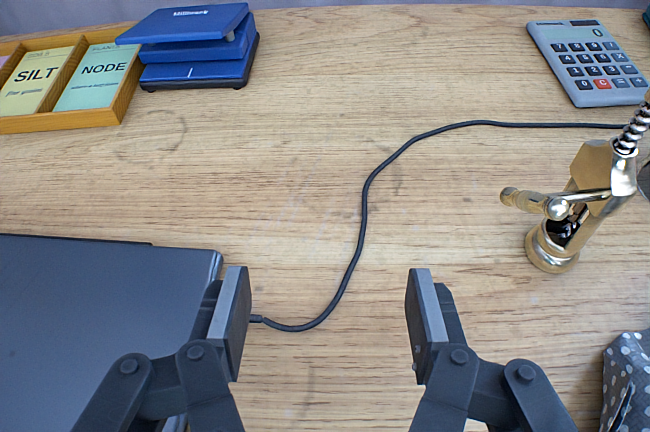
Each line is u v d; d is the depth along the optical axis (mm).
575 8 459
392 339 264
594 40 403
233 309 138
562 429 100
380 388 248
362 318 274
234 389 253
